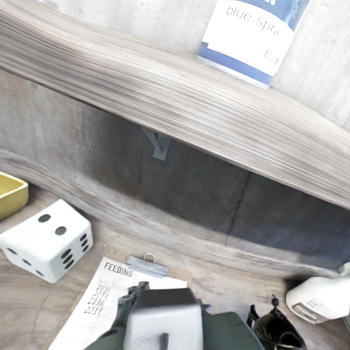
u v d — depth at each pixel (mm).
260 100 66
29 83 292
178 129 58
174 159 334
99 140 335
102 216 418
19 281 273
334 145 56
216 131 56
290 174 61
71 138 342
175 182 359
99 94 55
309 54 229
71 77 52
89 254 341
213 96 52
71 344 240
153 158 339
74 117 317
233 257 429
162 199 386
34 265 254
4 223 325
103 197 395
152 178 362
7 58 52
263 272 459
